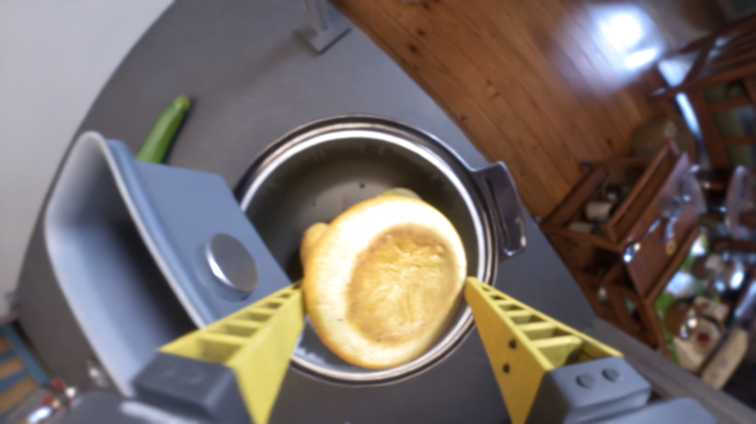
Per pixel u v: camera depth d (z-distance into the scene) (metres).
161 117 0.305
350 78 0.349
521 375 0.062
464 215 0.277
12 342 0.520
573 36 1.017
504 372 0.070
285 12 0.331
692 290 0.605
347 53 0.345
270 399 0.067
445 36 1.002
